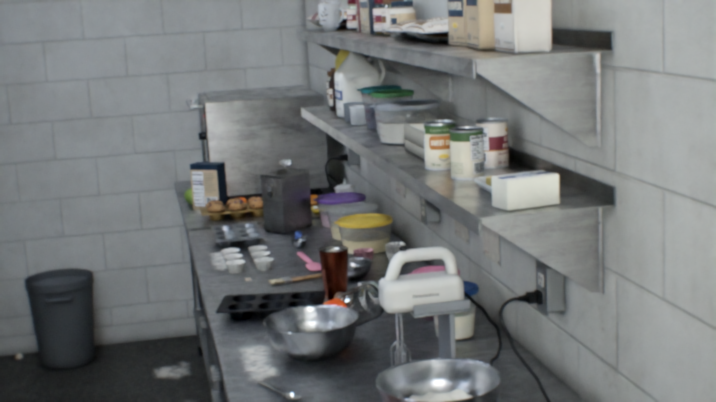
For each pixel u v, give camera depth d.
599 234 2.248
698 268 1.855
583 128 2.205
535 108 2.178
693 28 1.798
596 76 2.191
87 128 5.745
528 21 2.121
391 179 4.142
